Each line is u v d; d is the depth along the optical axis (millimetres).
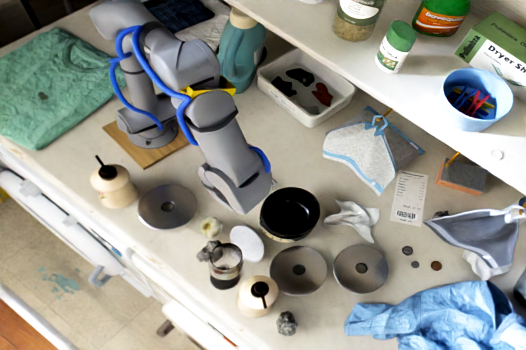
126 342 1777
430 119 913
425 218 1298
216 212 1210
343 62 949
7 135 1202
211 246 1105
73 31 1418
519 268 1269
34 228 1928
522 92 962
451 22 985
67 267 1875
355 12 900
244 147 854
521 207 906
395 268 1213
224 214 1211
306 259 1162
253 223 1211
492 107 940
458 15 969
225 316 1094
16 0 1565
